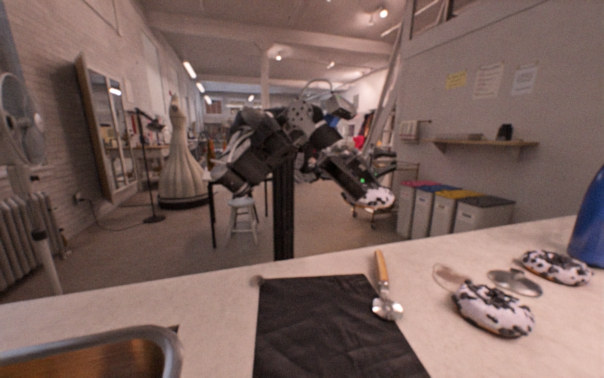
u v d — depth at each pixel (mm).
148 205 3621
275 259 900
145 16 5497
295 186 4958
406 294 351
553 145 1646
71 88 2669
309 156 943
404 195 2475
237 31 6300
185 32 6112
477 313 287
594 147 1462
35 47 2194
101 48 3393
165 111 6840
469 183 2245
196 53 8707
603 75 1409
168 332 281
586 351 260
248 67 10536
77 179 2666
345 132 14904
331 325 292
